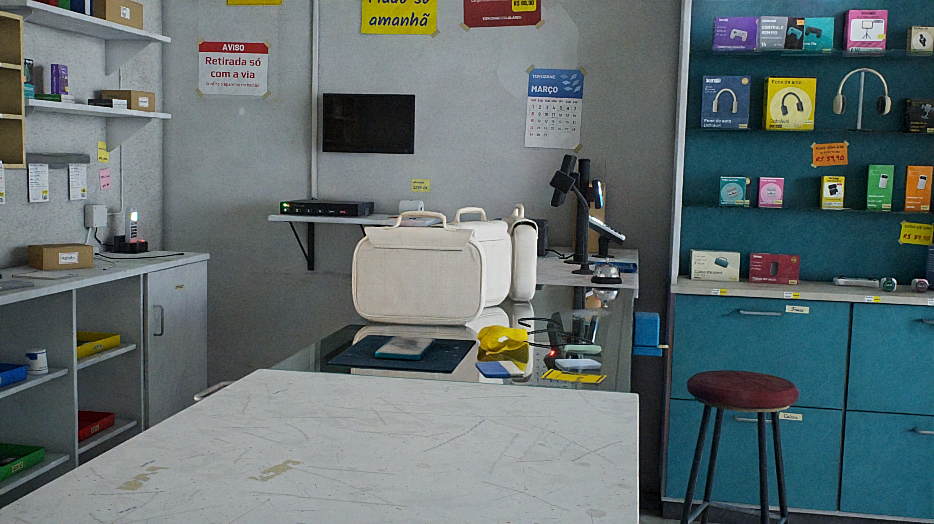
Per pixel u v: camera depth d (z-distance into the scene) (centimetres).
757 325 335.3
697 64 363.7
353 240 394.8
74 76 340.0
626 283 267.9
